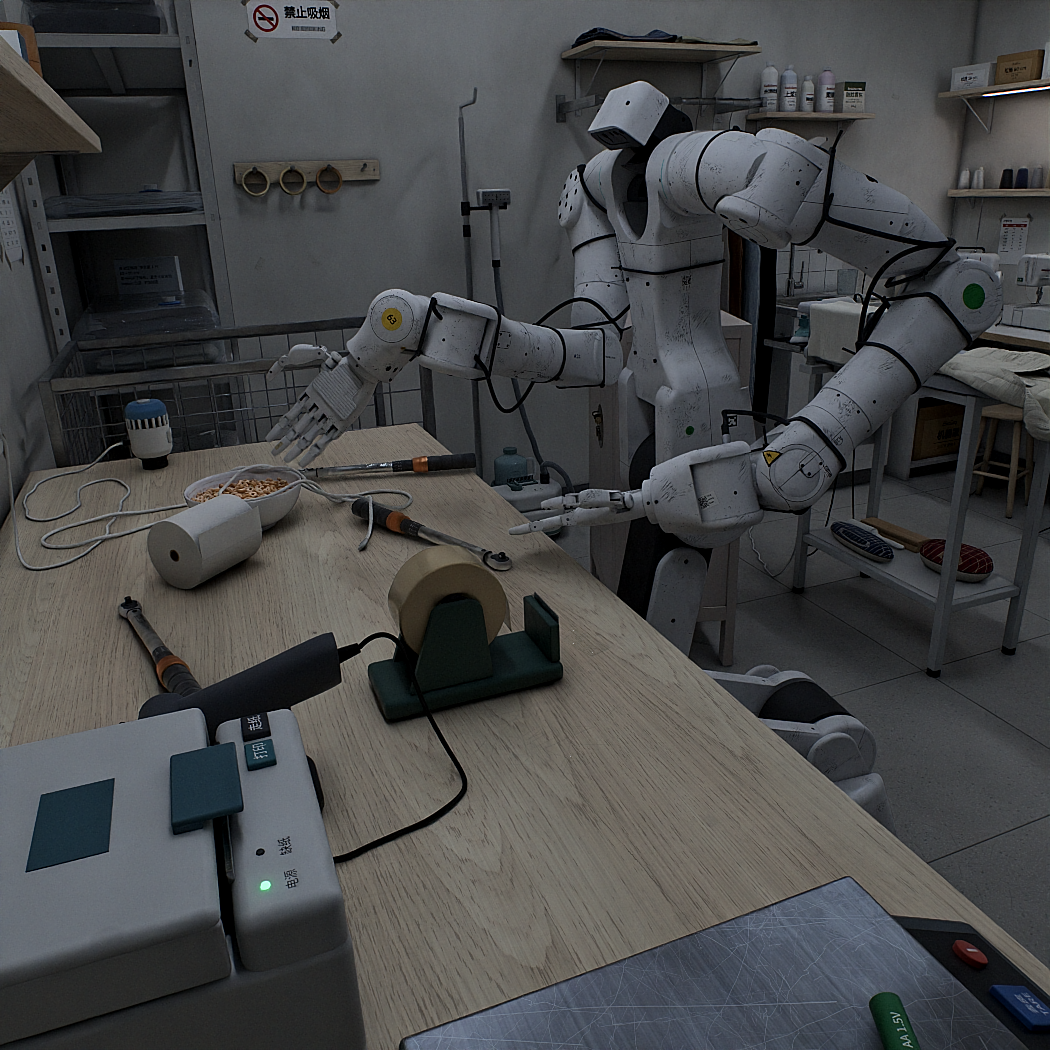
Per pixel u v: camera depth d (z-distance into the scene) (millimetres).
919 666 2540
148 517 1314
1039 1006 429
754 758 712
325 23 3000
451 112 3252
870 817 640
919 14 3848
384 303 1102
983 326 995
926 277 1025
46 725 789
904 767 2102
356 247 3282
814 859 602
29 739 769
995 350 2447
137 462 1601
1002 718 2277
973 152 4107
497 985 514
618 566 2450
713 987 404
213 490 1259
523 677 812
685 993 402
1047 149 3753
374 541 1192
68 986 351
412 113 3202
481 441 3726
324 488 1419
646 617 1348
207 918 367
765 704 1613
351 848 628
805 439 963
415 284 3409
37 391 1865
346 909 574
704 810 655
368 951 540
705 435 1219
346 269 3294
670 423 1200
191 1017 378
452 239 3406
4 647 934
